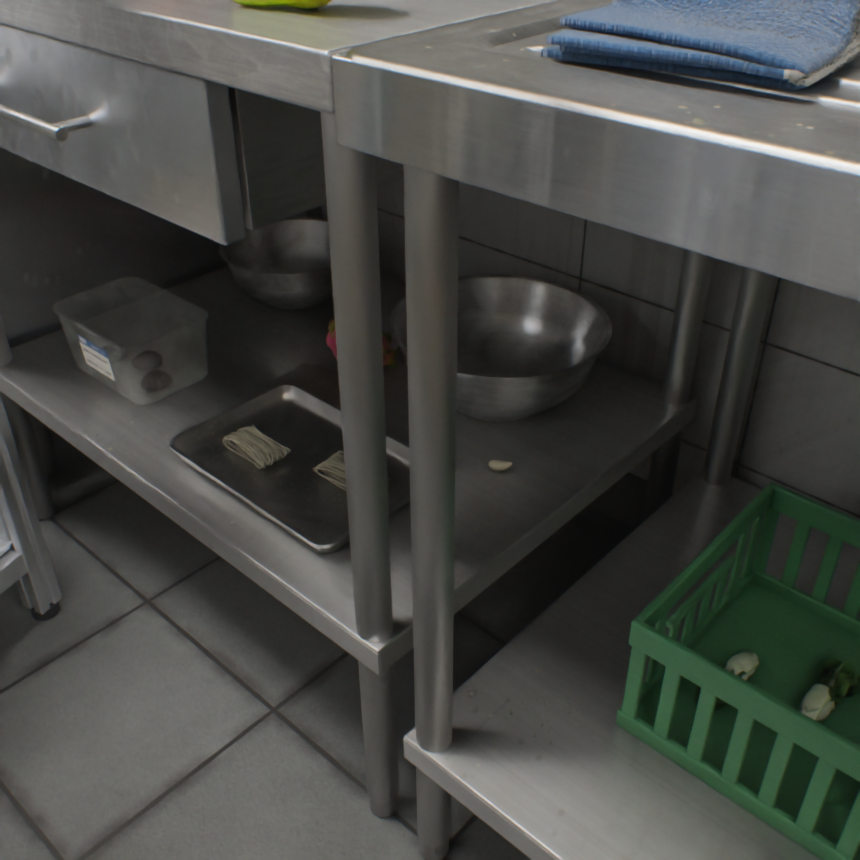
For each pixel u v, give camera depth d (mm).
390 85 553
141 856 1061
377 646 926
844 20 547
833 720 964
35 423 1542
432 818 1002
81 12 754
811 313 1177
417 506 770
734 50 505
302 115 788
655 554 1187
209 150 731
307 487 1137
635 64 554
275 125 771
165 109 750
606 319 1254
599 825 872
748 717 833
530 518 1091
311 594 988
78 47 803
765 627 1073
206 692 1257
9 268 1410
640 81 513
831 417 1217
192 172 760
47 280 1463
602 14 578
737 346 1189
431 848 1036
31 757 1172
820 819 870
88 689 1263
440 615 835
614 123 460
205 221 778
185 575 1449
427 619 837
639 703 977
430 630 844
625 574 1156
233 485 1141
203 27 653
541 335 1368
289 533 1071
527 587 1424
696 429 1375
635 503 1511
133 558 1482
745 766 918
